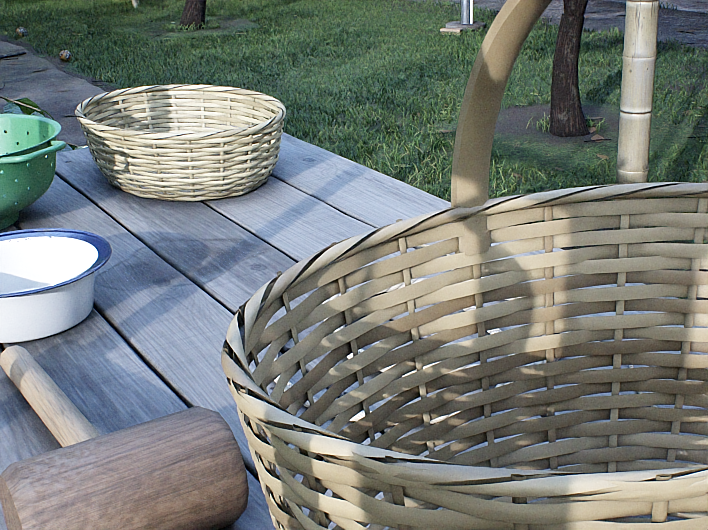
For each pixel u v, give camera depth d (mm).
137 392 869
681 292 648
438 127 4738
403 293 590
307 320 539
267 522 691
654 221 638
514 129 4652
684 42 6502
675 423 662
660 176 3911
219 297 1056
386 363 591
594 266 641
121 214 1313
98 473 620
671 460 663
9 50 7218
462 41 6861
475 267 618
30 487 603
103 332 983
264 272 1110
